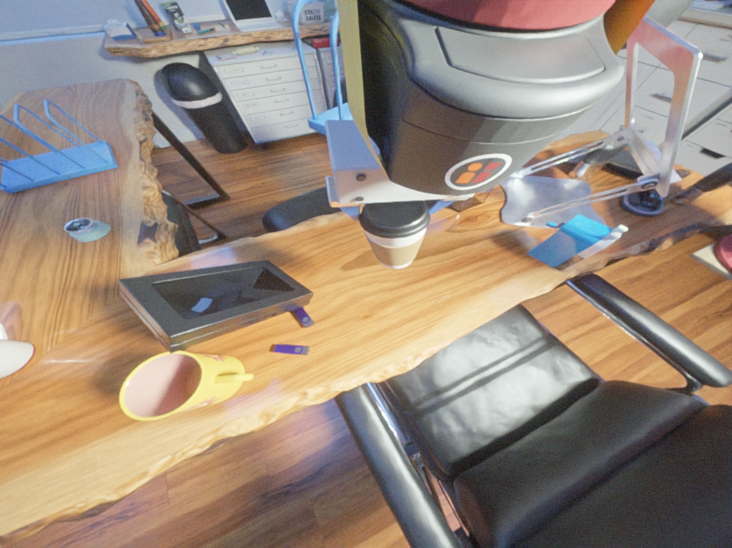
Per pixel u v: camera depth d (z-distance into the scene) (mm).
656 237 506
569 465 378
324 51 1562
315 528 769
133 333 394
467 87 57
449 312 412
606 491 323
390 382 583
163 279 307
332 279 451
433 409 543
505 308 416
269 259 478
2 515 275
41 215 553
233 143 1922
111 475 294
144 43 1357
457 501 464
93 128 781
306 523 775
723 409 369
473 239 505
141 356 374
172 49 1383
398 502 330
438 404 549
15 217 549
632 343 1095
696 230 535
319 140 2103
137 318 409
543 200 564
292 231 521
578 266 465
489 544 328
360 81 72
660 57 289
